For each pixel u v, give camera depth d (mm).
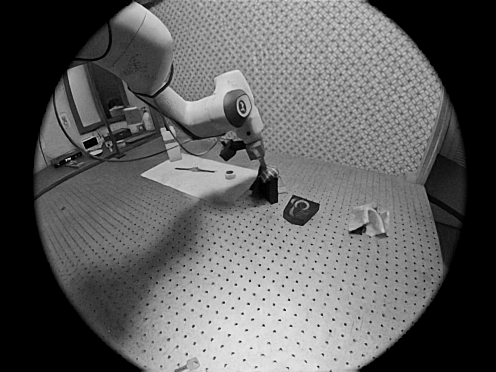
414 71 571
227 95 413
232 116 420
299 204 627
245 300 406
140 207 708
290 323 359
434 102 582
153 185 839
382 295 384
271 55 805
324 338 328
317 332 339
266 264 481
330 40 665
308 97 823
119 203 737
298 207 615
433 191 915
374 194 693
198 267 483
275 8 691
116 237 580
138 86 293
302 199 649
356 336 322
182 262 498
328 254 493
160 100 373
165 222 633
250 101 472
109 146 1261
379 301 373
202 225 612
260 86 907
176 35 978
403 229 539
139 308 391
